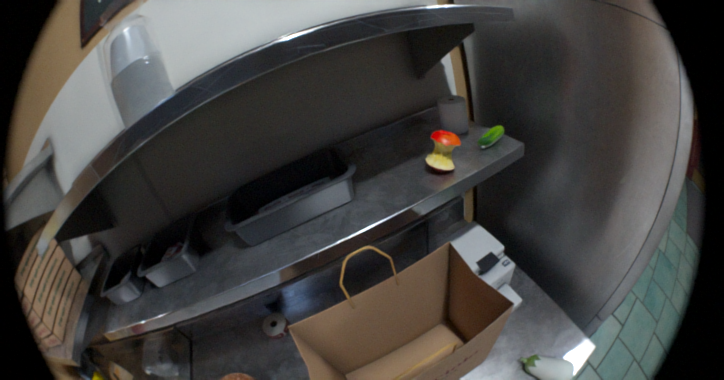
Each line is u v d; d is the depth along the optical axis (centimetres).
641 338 44.2
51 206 28.3
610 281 34.2
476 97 67.5
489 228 89.2
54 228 17.4
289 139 61.1
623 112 23.0
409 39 57.4
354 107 63.2
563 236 51.7
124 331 32.1
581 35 24.8
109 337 30.7
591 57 25.3
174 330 69.0
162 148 49.1
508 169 67.4
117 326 32.1
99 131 37.9
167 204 55.3
